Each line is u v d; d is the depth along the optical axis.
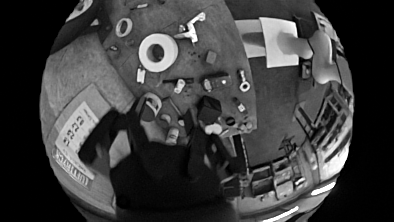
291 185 1.815
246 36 0.794
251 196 2.740
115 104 0.385
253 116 0.541
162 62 0.339
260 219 1.271
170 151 0.069
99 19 0.167
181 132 0.685
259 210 1.910
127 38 0.305
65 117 0.107
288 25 0.271
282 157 3.260
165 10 0.240
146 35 0.307
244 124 0.586
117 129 0.071
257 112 1.619
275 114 1.610
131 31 0.285
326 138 0.869
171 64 0.381
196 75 0.420
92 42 0.226
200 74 0.416
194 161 0.061
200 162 0.063
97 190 0.124
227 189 1.011
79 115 0.179
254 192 2.737
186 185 0.050
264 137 2.109
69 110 0.131
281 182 2.405
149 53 0.335
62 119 0.090
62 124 0.086
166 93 0.490
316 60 0.143
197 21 0.274
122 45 0.324
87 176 0.120
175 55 0.341
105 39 0.280
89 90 0.240
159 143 0.071
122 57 0.364
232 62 0.367
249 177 1.783
